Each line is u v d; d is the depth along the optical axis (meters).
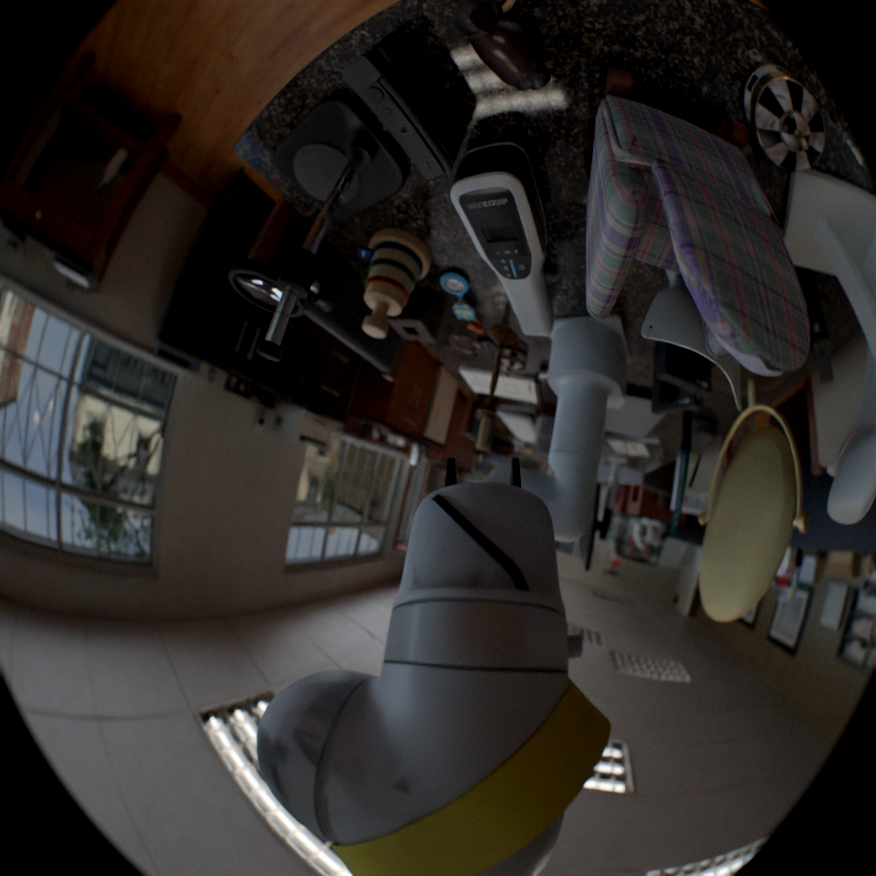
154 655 0.797
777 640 1.106
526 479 0.394
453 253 0.344
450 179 0.235
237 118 0.662
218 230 0.965
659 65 0.061
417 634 0.082
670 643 2.711
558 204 0.221
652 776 0.713
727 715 0.892
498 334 0.495
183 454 1.307
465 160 0.187
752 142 0.053
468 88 0.140
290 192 0.279
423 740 0.056
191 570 1.349
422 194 0.262
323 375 1.799
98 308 0.661
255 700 1.080
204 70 0.368
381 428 2.496
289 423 1.736
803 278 0.089
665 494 1.895
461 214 0.213
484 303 0.435
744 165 0.059
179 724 0.556
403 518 3.790
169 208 0.891
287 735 0.057
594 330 0.360
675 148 0.075
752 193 0.057
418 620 0.085
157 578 1.111
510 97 0.138
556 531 0.361
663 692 1.636
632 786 0.700
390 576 3.720
